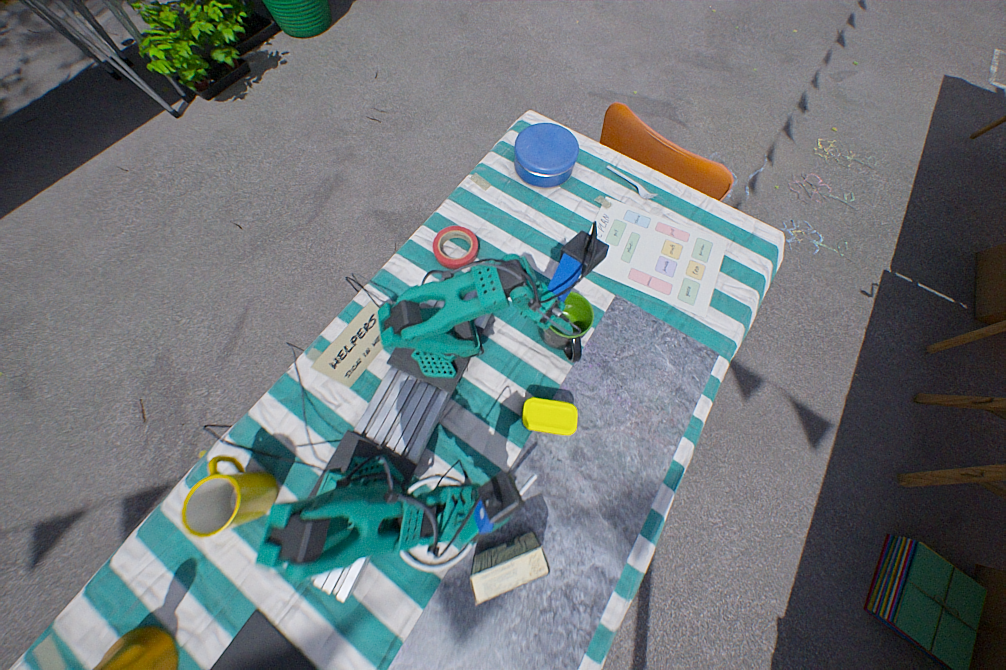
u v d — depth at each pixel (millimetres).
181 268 1525
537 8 2291
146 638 469
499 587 433
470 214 755
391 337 369
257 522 532
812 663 1055
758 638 1075
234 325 1430
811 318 1485
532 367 630
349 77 2008
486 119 1899
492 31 2191
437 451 575
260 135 1828
